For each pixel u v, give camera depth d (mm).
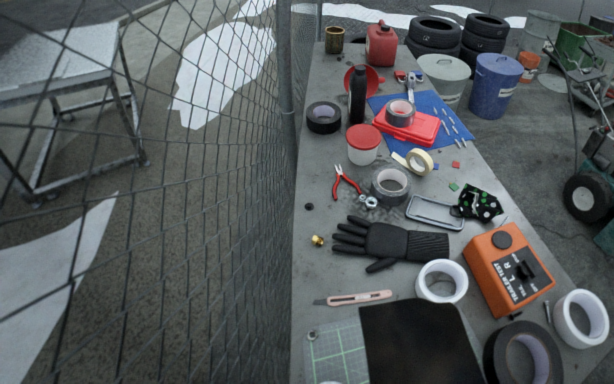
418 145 743
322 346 159
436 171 636
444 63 2089
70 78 548
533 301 234
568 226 976
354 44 1509
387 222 451
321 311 218
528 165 1590
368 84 1025
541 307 219
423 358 155
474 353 158
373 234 394
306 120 748
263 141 1527
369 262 341
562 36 3445
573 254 774
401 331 199
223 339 310
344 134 748
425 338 187
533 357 138
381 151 697
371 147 606
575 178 1135
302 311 210
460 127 853
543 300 232
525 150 1769
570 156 1640
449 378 125
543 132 2004
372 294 266
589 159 1197
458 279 295
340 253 351
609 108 2356
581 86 2634
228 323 368
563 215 1070
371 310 234
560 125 2100
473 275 314
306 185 518
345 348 162
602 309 167
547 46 3260
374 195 516
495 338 166
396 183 579
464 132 825
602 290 522
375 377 126
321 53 1314
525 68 2989
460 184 588
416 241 384
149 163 911
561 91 2796
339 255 346
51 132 592
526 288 229
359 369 135
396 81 1149
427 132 759
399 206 503
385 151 700
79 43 773
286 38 718
